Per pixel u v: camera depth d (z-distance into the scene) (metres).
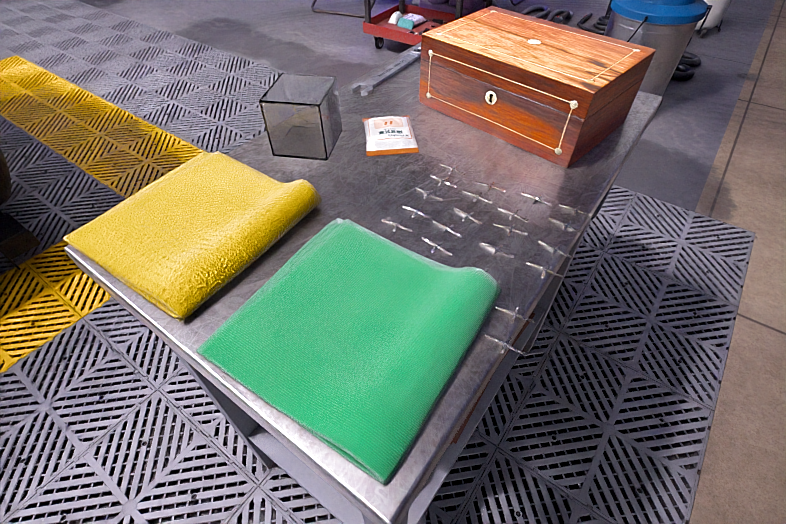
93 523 0.904
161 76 2.415
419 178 0.516
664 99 2.117
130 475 0.996
